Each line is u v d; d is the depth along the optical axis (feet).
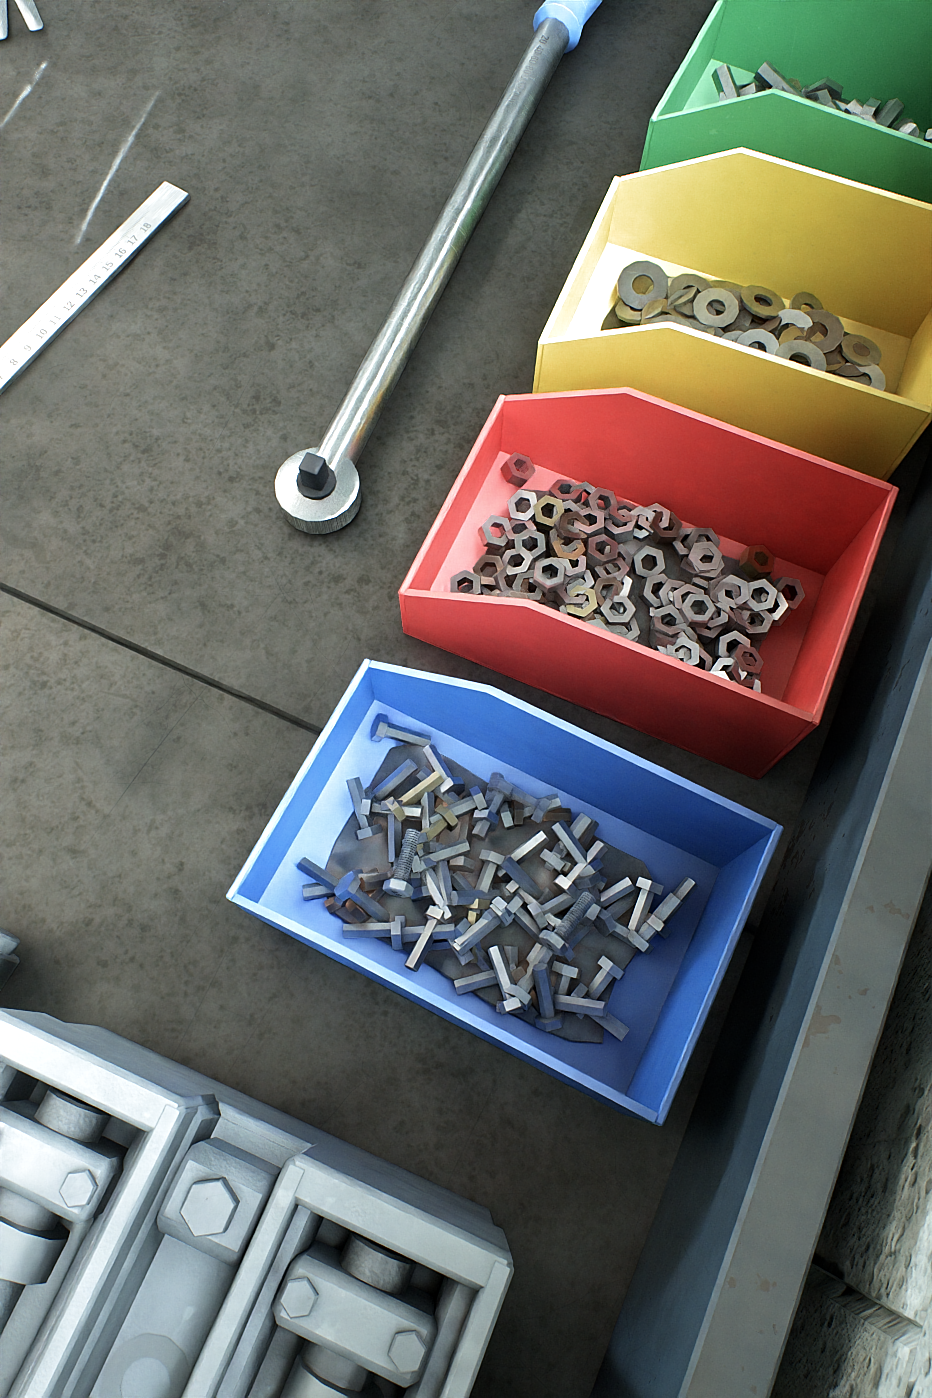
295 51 1.858
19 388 1.601
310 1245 0.974
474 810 1.330
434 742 1.396
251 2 1.901
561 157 1.776
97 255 1.679
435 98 1.821
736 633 1.404
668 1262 1.066
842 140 1.513
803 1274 0.898
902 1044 1.136
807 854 1.233
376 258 1.696
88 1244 0.944
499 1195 1.213
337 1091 1.251
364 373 1.538
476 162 1.676
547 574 1.432
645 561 1.477
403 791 1.356
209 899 1.330
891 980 0.985
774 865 1.352
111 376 1.610
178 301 1.662
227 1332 0.879
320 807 1.364
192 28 1.876
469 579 1.431
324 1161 0.949
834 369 1.554
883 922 1.004
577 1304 1.175
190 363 1.620
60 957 1.303
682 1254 1.030
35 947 1.307
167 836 1.358
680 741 1.383
